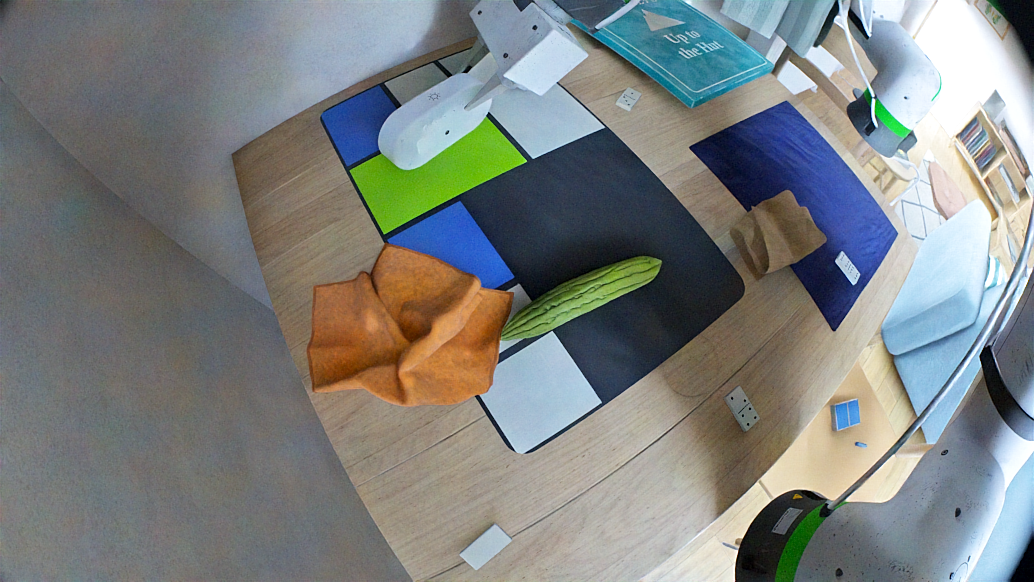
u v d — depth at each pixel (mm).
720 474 348
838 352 387
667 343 398
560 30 332
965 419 163
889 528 156
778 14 577
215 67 393
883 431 595
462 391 380
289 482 577
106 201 388
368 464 362
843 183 483
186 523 295
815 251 437
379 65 569
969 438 147
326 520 608
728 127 513
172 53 328
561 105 519
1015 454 83
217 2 314
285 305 422
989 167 1270
